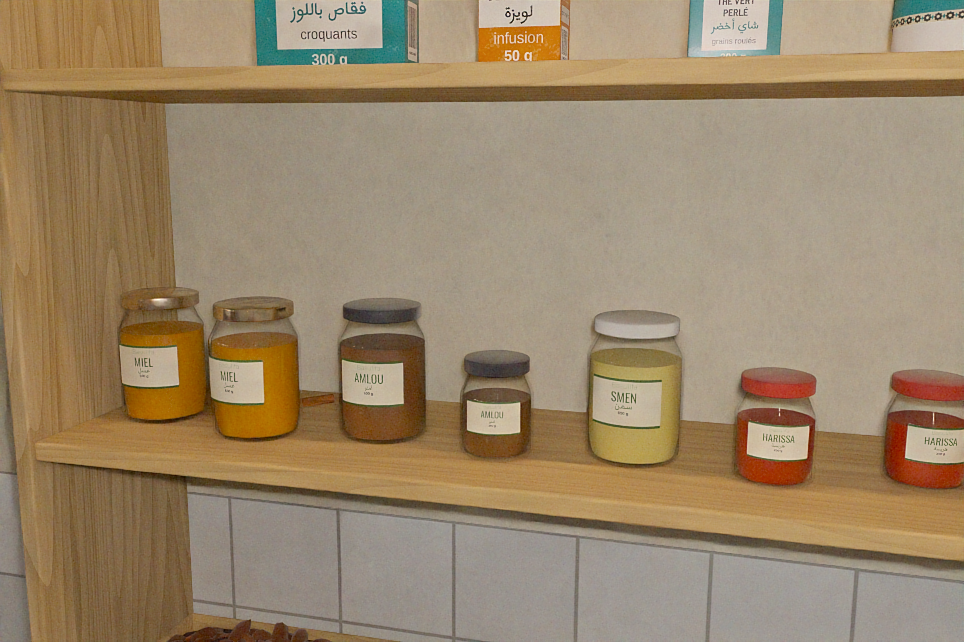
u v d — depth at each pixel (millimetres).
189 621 1200
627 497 804
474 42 1025
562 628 1118
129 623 1120
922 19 745
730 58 710
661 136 990
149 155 1107
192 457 904
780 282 985
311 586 1202
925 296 950
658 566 1073
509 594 1129
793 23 938
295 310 1141
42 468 965
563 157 1022
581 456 909
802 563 1028
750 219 981
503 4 846
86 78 859
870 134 937
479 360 881
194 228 1158
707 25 802
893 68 682
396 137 1068
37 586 975
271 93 878
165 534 1181
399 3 874
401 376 927
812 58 695
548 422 1020
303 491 1183
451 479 845
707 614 1067
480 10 853
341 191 1098
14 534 1315
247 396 931
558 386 1069
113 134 1043
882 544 744
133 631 1129
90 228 1015
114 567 1087
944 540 731
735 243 990
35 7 922
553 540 1101
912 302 954
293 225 1122
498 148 1039
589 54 995
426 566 1152
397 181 1077
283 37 903
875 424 985
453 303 1085
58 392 981
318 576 1196
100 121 1021
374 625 1187
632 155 1002
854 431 992
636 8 974
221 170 1134
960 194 925
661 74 725
